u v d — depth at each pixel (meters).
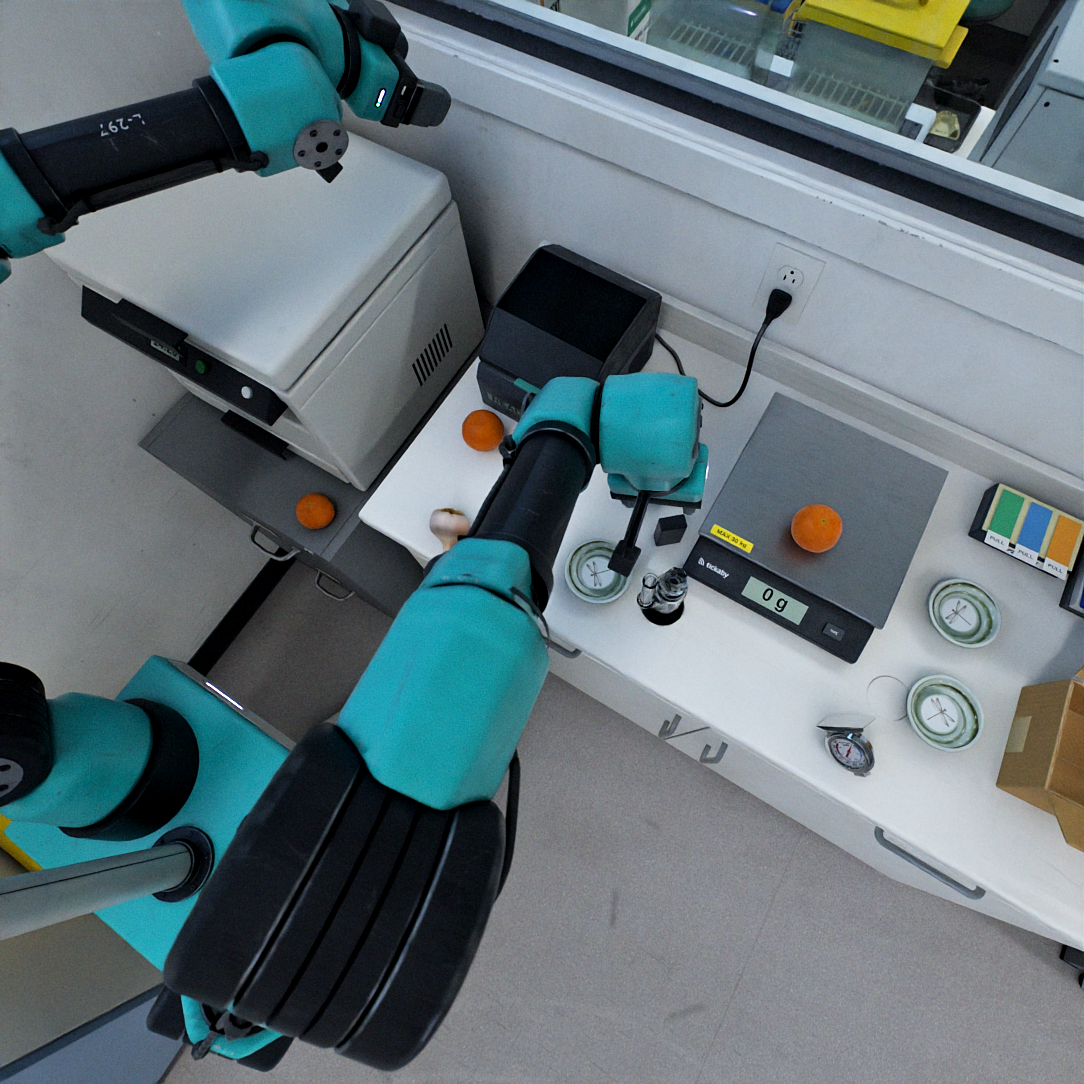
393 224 0.826
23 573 1.089
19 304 0.885
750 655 0.804
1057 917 0.694
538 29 0.748
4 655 1.135
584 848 1.524
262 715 1.656
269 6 0.460
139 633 1.406
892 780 0.748
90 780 0.711
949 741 0.750
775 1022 1.391
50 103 0.806
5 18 0.731
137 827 0.776
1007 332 0.710
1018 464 0.829
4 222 0.414
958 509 0.867
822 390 0.910
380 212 0.834
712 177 0.732
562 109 0.764
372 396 0.956
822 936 1.446
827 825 1.202
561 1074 1.369
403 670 0.273
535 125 0.805
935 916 1.454
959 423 0.859
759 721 0.775
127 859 0.676
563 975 1.434
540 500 0.383
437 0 0.775
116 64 0.848
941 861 0.724
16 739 0.636
